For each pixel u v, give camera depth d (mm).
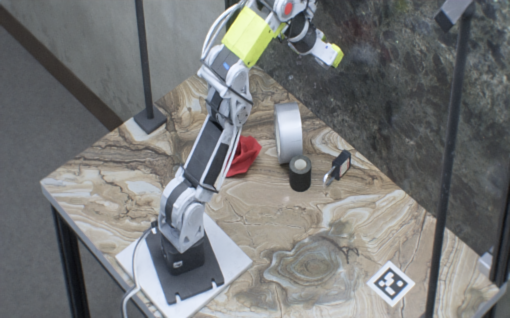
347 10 2196
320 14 2279
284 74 2493
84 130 3751
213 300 2116
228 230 2234
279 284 2139
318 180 2323
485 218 2111
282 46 2451
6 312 3239
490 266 2123
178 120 2455
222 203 2284
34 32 3913
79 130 3751
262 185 2317
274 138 2410
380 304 2102
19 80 3930
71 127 3762
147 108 2421
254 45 1974
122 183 2328
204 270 2138
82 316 2594
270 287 2134
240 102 2010
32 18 3872
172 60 3164
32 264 3359
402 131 2214
